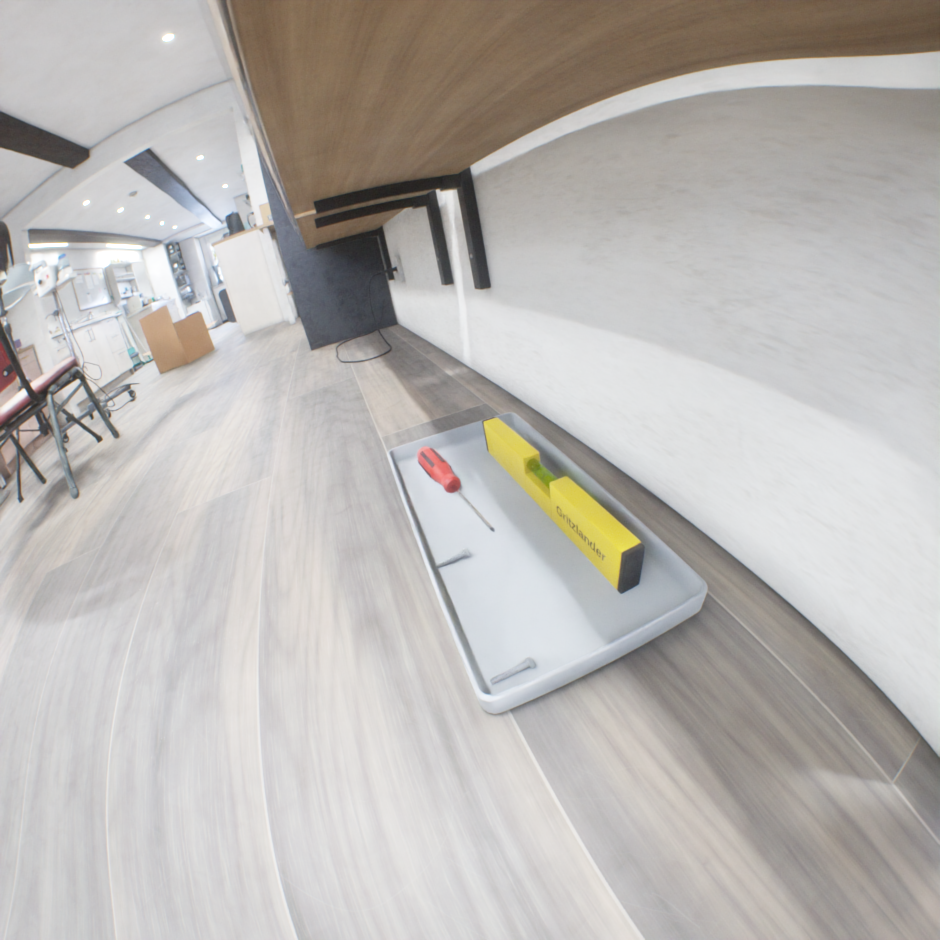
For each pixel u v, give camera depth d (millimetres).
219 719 268
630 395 403
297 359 1423
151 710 271
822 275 162
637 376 380
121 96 1022
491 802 204
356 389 926
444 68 150
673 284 286
